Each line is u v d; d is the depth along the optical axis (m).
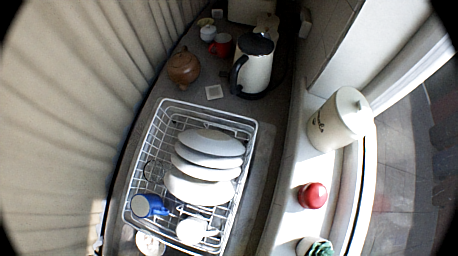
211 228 0.451
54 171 0.300
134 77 0.620
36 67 0.177
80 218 0.407
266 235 0.438
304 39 0.556
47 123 0.257
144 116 0.620
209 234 0.394
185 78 0.581
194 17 0.949
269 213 0.494
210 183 0.402
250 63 0.471
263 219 0.491
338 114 0.267
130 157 0.566
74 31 0.255
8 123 0.120
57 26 0.186
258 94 0.622
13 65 0.103
